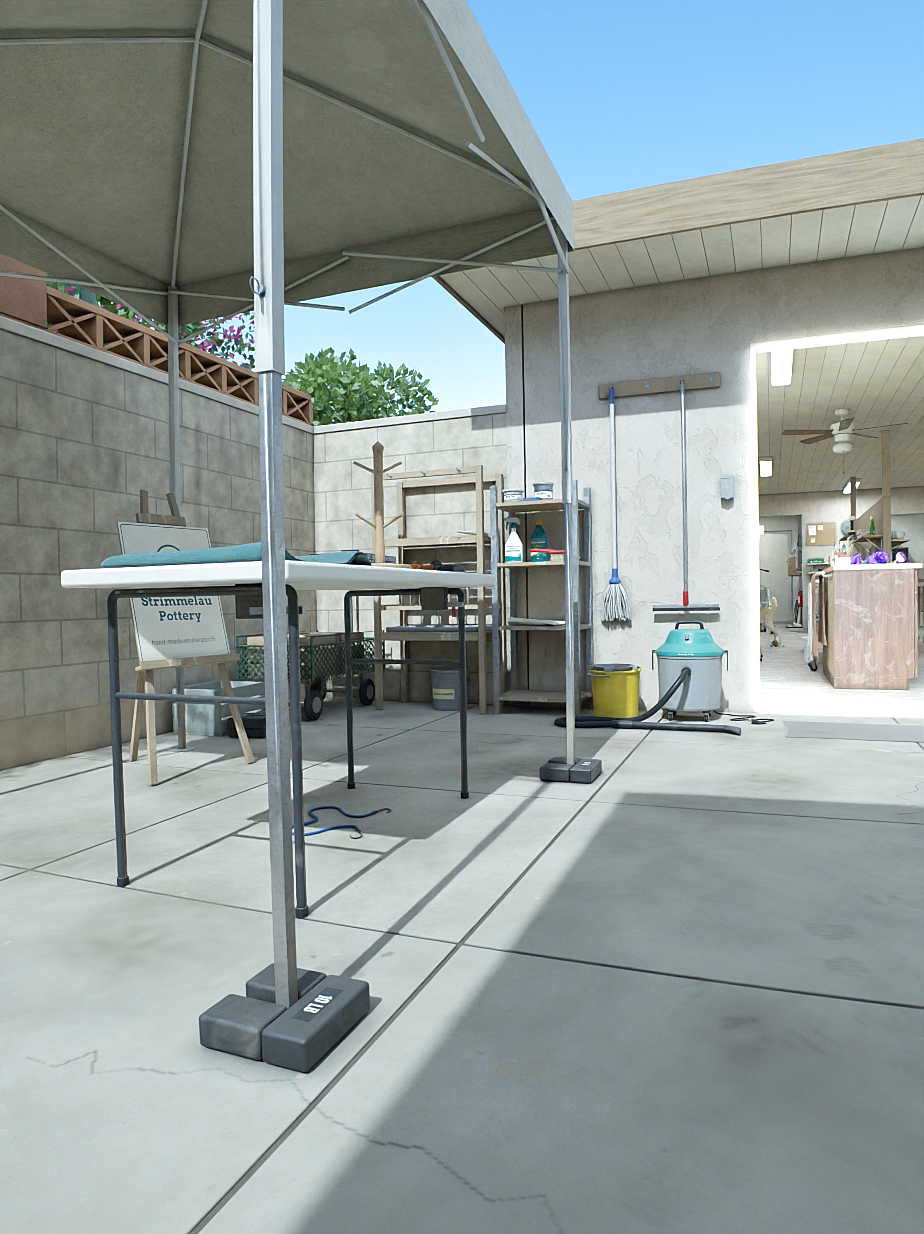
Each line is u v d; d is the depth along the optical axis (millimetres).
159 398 3928
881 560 5324
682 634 4037
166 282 3445
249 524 4622
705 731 3746
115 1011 1229
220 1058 1100
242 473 4560
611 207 3821
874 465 11071
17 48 2129
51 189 2680
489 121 2357
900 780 2666
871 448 9758
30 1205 808
